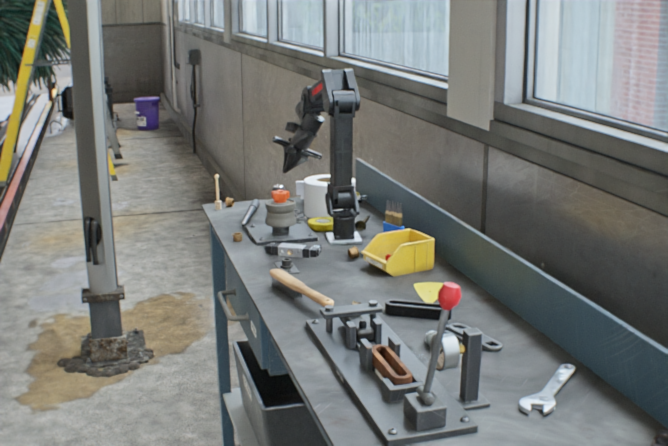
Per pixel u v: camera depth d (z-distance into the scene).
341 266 2.060
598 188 1.680
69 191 6.805
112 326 3.579
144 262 4.978
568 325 1.546
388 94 2.833
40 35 8.049
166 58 11.624
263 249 2.196
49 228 5.714
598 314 1.442
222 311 2.721
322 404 1.368
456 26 2.247
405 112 2.707
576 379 1.445
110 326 3.577
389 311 1.744
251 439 2.510
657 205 1.485
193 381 3.445
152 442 2.959
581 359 1.508
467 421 1.276
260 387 2.740
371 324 1.647
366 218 2.456
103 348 3.582
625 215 1.591
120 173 7.471
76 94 3.281
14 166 7.721
